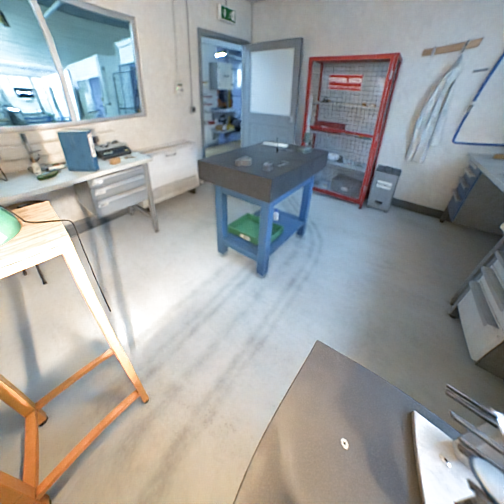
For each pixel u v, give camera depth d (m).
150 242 2.231
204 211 2.809
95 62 7.438
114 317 1.446
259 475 0.325
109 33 10.169
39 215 0.628
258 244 1.696
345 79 2.410
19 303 1.505
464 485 0.329
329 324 1.419
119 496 0.789
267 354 1.252
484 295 1.147
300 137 3.563
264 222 1.579
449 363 1.170
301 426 0.373
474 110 2.153
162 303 1.578
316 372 0.457
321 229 2.459
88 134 1.571
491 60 2.009
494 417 0.297
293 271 1.887
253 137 3.941
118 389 1.059
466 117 2.145
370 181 3.033
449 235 2.320
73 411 0.982
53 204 2.043
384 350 1.234
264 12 3.119
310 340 1.323
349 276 1.812
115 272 1.836
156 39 2.303
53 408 0.994
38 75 8.757
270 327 1.418
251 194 1.423
